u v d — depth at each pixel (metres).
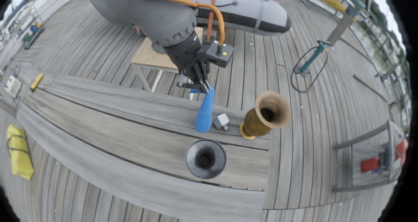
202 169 0.371
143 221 0.859
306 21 2.337
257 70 1.550
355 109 1.377
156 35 0.215
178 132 0.548
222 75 1.495
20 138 0.866
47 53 1.751
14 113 0.525
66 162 0.450
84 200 0.868
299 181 1.010
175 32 0.213
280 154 1.137
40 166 0.912
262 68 1.569
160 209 0.414
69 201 0.826
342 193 0.882
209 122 0.484
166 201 0.429
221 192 0.449
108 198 0.914
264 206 0.932
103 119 0.555
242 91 1.448
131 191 0.435
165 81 1.442
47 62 1.632
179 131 0.547
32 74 0.736
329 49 1.947
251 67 1.566
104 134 0.525
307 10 2.712
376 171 0.630
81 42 1.793
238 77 1.491
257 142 0.533
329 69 1.680
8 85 0.511
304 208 0.885
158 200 0.428
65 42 1.843
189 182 0.463
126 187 0.440
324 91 1.475
